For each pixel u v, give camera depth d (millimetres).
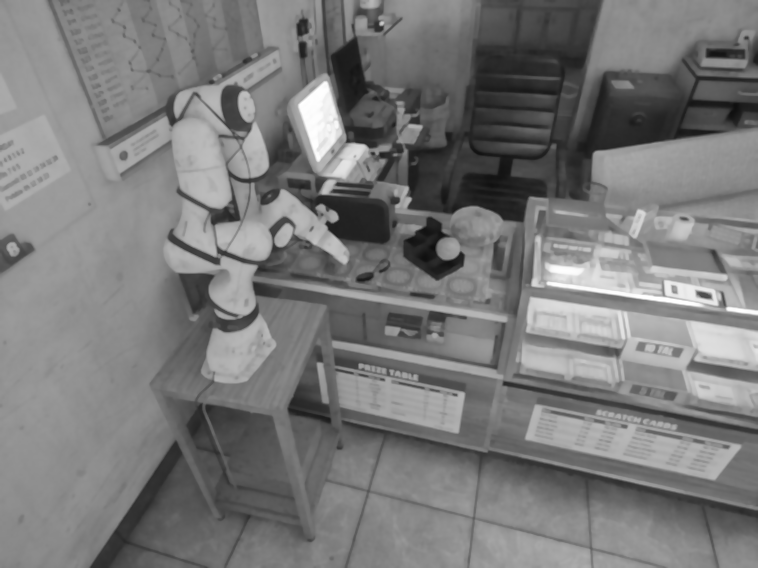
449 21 3832
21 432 1269
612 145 3627
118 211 1477
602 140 3625
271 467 1661
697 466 1620
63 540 1462
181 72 1646
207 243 1138
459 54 3949
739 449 1523
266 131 2296
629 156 2449
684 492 1721
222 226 1168
